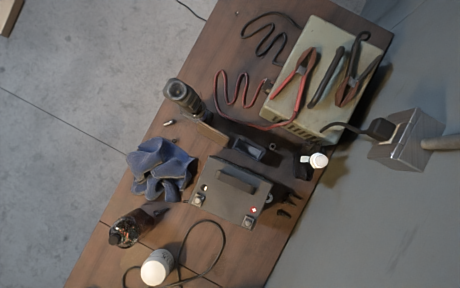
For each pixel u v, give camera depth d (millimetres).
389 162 465
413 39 729
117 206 862
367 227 495
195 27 1794
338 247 556
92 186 1761
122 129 1773
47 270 1744
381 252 425
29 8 1799
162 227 860
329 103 707
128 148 1769
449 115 436
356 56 710
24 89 1782
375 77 865
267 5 883
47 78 1784
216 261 850
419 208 396
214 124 870
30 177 1763
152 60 1787
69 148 1769
